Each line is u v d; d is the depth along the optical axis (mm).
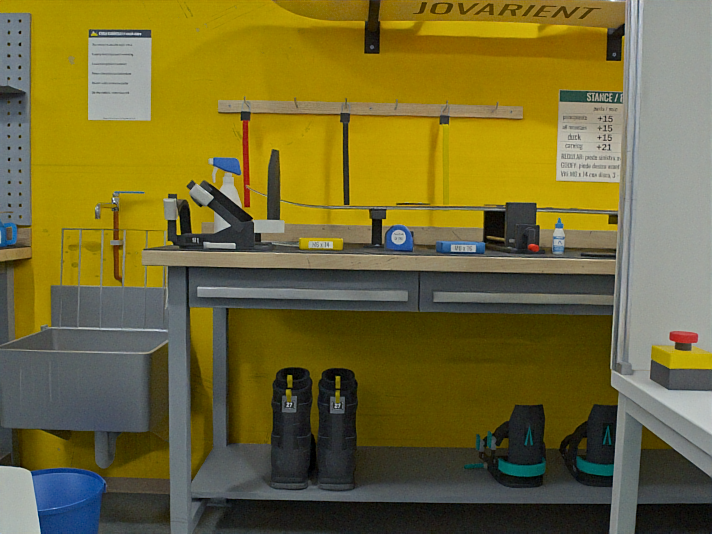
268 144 2213
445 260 1593
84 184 2222
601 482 1931
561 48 2191
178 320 1653
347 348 2267
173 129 2209
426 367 2273
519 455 1902
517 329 2263
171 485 1686
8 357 1843
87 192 2224
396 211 2232
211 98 2201
